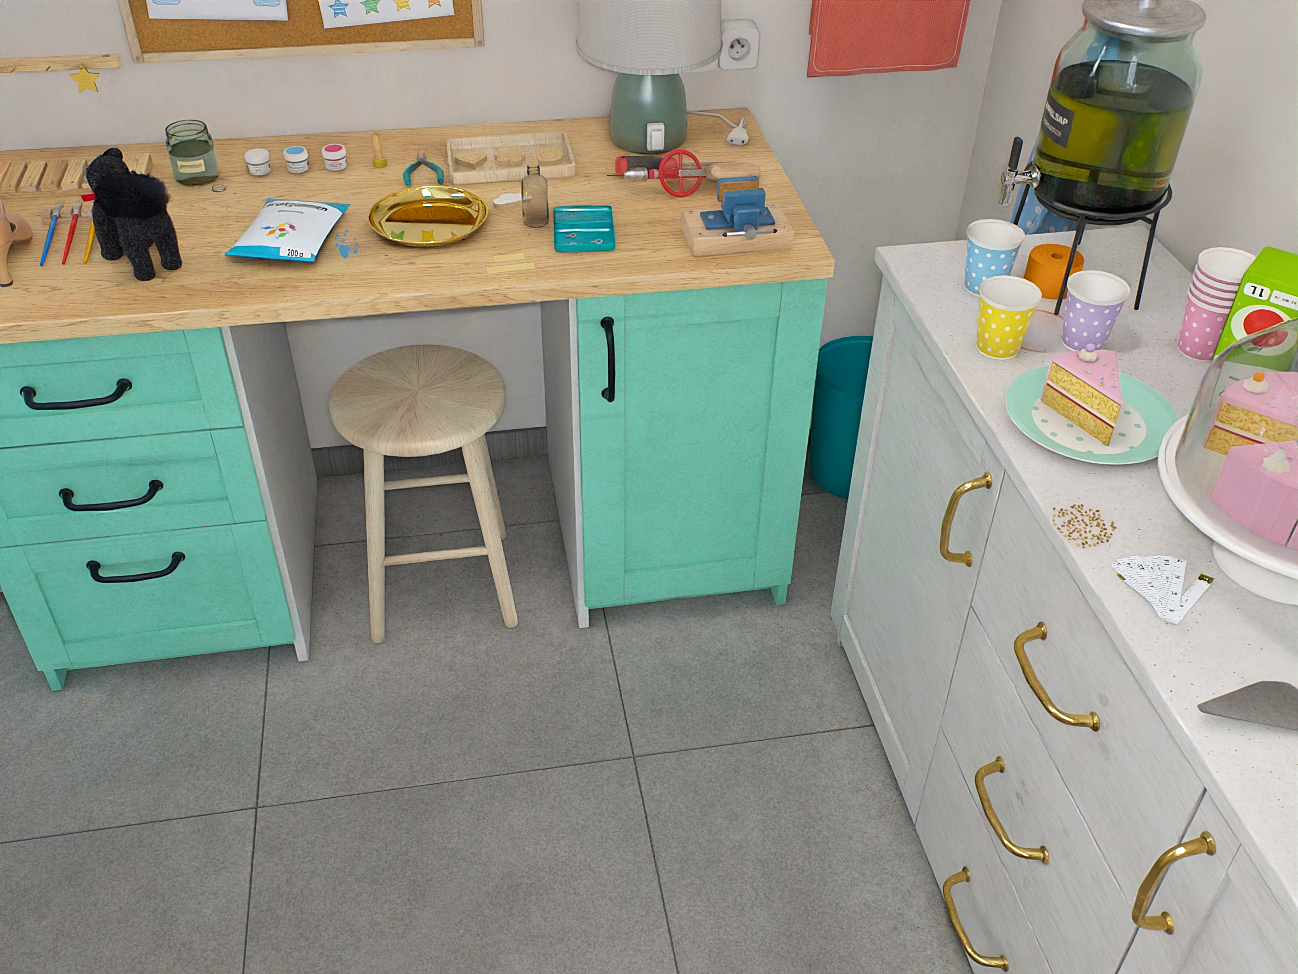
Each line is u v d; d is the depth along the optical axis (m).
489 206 1.932
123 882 1.868
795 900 1.854
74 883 1.867
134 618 2.062
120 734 2.079
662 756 2.053
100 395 1.784
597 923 1.822
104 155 1.726
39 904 1.840
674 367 1.922
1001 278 1.529
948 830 1.731
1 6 1.937
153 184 1.663
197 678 2.173
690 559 2.193
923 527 1.727
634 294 1.817
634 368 1.911
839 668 2.205
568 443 2.092
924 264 1.709
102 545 1.945
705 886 1.870
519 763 2.040
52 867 1.887
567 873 1.885
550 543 2.447
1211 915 1.120
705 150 2.092
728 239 1.809
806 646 2.244
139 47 1.996
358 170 2.021
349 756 2.048
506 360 2.504
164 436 1.836
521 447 2.636
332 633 2.258
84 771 2.022
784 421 2.018
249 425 1.872
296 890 1.859
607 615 2.299
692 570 2.201
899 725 1.917
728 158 2.069
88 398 1.784
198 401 1.814
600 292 1.782
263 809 1.968
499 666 2.200
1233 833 1.059
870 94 2.271
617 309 1.828
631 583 2.195
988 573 1.504
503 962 1.774
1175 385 1.493
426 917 1.827
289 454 2.226
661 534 2.143
